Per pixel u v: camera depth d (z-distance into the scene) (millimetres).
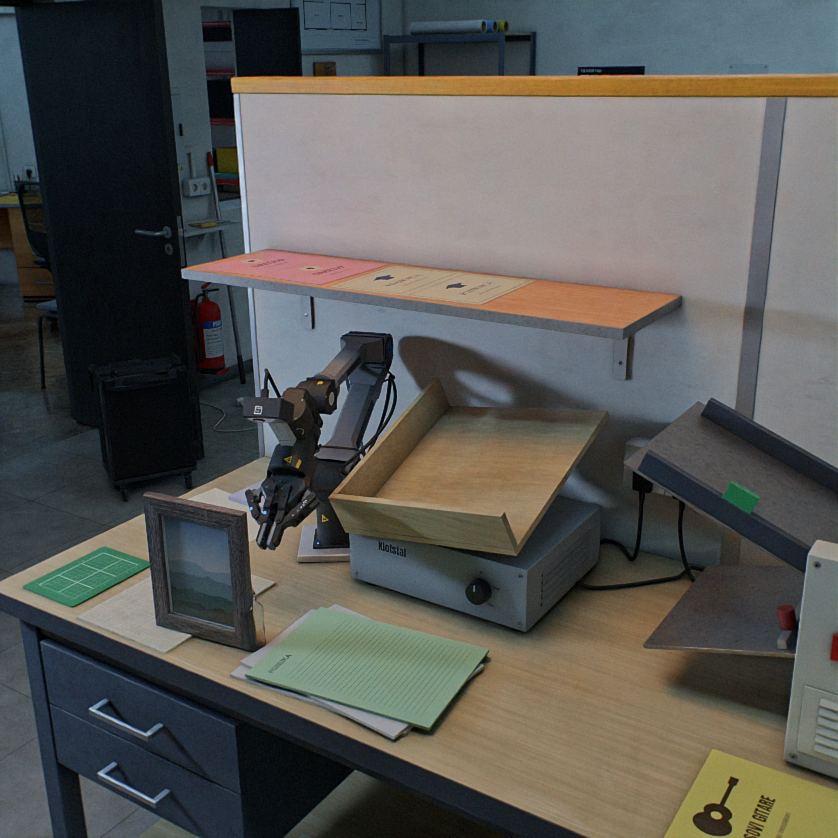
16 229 7615
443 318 1967
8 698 2975
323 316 2132
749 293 1629
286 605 1704
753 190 1582
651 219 1684
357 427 1903
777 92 1521
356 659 1520
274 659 1524
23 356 6386
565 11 6083
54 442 4946
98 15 4255
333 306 2109
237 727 1561
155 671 1577
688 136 1613
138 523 2014
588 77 1674
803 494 1445
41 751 1901
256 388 2297
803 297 1587
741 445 1514
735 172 1589
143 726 1692
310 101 1992
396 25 6638
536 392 1900
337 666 1504
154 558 1593
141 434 4209
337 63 6208
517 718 1406
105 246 4661
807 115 1510
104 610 1690
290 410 1599
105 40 4271
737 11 5565
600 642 1583
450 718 1408
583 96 1688
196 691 1533
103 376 4126
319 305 2129
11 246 8259
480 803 1273
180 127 5097
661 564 1820
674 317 1711
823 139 1508
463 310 1636
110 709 1732
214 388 5714
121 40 4212
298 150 2043
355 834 2153
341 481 1825
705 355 1700
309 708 1435
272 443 2324
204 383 5707
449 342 1975
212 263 2011
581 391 1847
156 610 1628
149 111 4228
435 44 6613
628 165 1679
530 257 1826
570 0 6048
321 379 1752
